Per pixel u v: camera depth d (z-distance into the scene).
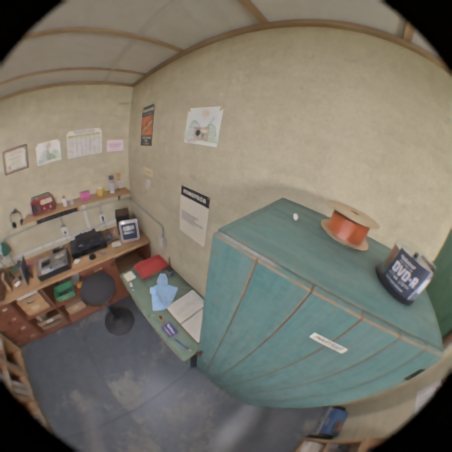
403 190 0.278
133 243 1.561
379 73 0.177
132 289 1.130
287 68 0.384
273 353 0.282
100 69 0.596
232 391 0.702
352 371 0.147
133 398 0.669
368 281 0.204
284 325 0.238
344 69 0.258
